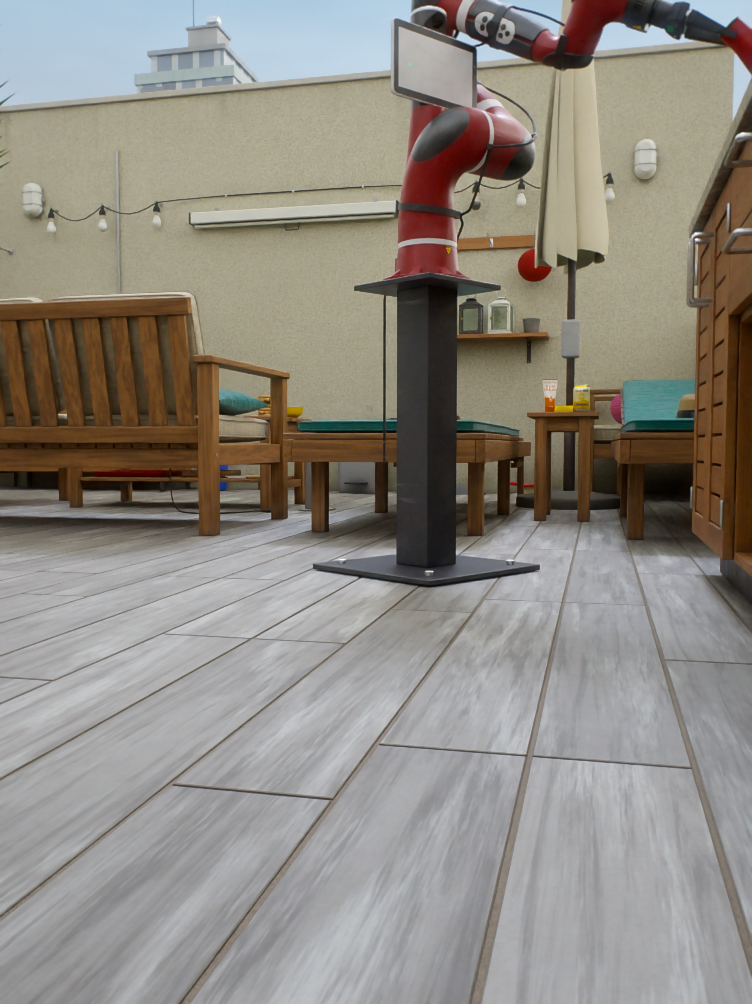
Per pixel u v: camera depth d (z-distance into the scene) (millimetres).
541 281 5691
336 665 1262
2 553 2552
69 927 577
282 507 3718
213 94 6100
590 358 5652
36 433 3220
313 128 5960
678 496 5402
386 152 5862
